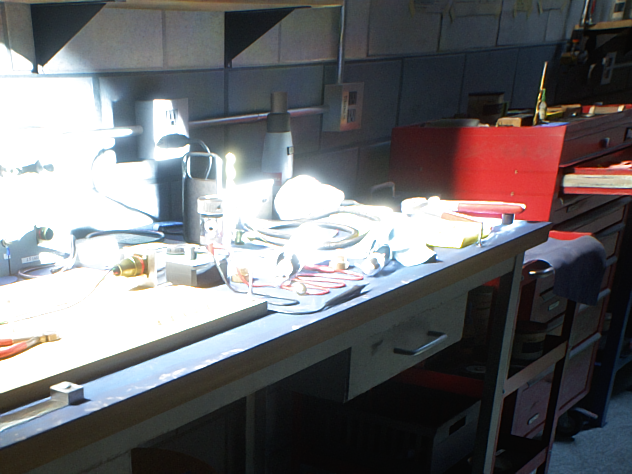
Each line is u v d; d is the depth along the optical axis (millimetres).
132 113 1758
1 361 950
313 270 1404
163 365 987
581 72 3525
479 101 2662
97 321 1094
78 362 943
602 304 2894
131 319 1100
